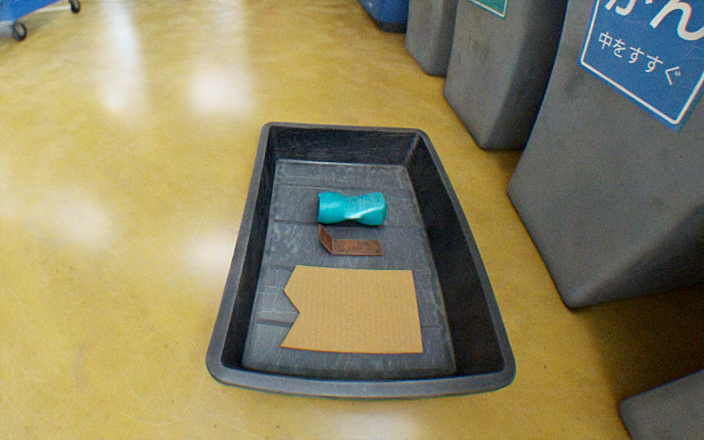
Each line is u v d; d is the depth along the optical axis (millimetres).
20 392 216
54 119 793
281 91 835
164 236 450
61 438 178
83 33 1555
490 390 135
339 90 810
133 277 383
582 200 217
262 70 964
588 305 177
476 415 146
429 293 293
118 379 250
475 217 379
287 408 212
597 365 123
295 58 1028
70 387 234
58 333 297
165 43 1272
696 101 91
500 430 123
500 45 447
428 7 802
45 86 994
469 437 131
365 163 539
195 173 579
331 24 1343
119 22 1675
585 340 150
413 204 434
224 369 214
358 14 1474
